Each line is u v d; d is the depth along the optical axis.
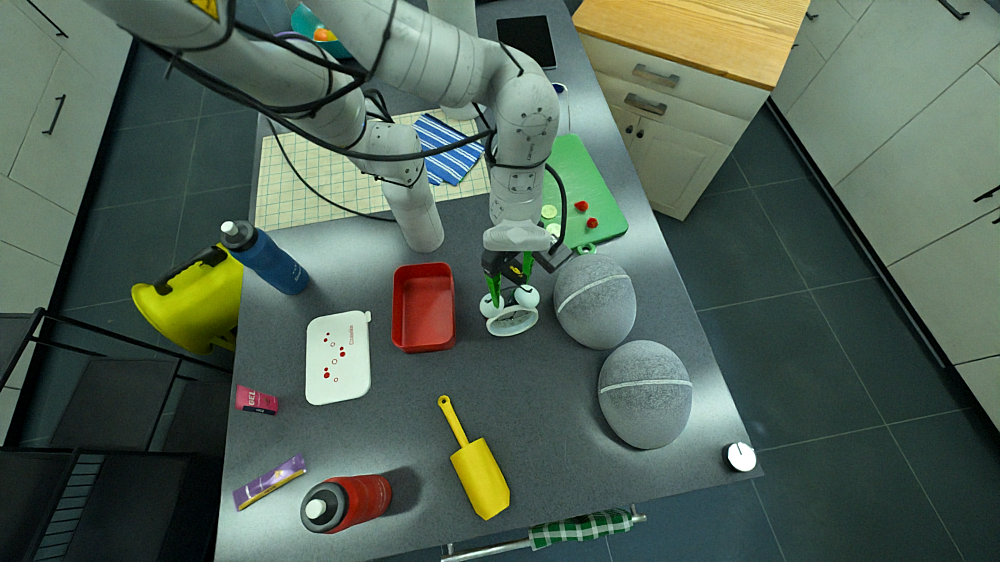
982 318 1.457
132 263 2.031
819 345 1.731
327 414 0.789
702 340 0.824
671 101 1.525
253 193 1.027
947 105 1.444
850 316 1.780
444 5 0.843
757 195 2.068
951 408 1.607
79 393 1.254
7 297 1.684
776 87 2.168
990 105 1.331
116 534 1.258
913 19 1.498
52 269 1.879
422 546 0.690
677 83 1.456
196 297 1.525
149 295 1.511
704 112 1.495
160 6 0.261
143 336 1.862
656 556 1.434
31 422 1.715
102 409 1.231
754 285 1.859
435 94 0.378
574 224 0.933
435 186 1.015
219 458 1.548
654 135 1.692
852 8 1.706
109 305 1.936
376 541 0.696
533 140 0.425
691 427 0.755
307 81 0.402
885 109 1.649
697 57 1.377
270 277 0.813
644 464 0.731
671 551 1.439
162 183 2.245
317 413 0.790
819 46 1.883
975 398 1.580
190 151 2.339
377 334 0.855
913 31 1.505
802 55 1.979
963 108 1.401
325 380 0.809
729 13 1.470
